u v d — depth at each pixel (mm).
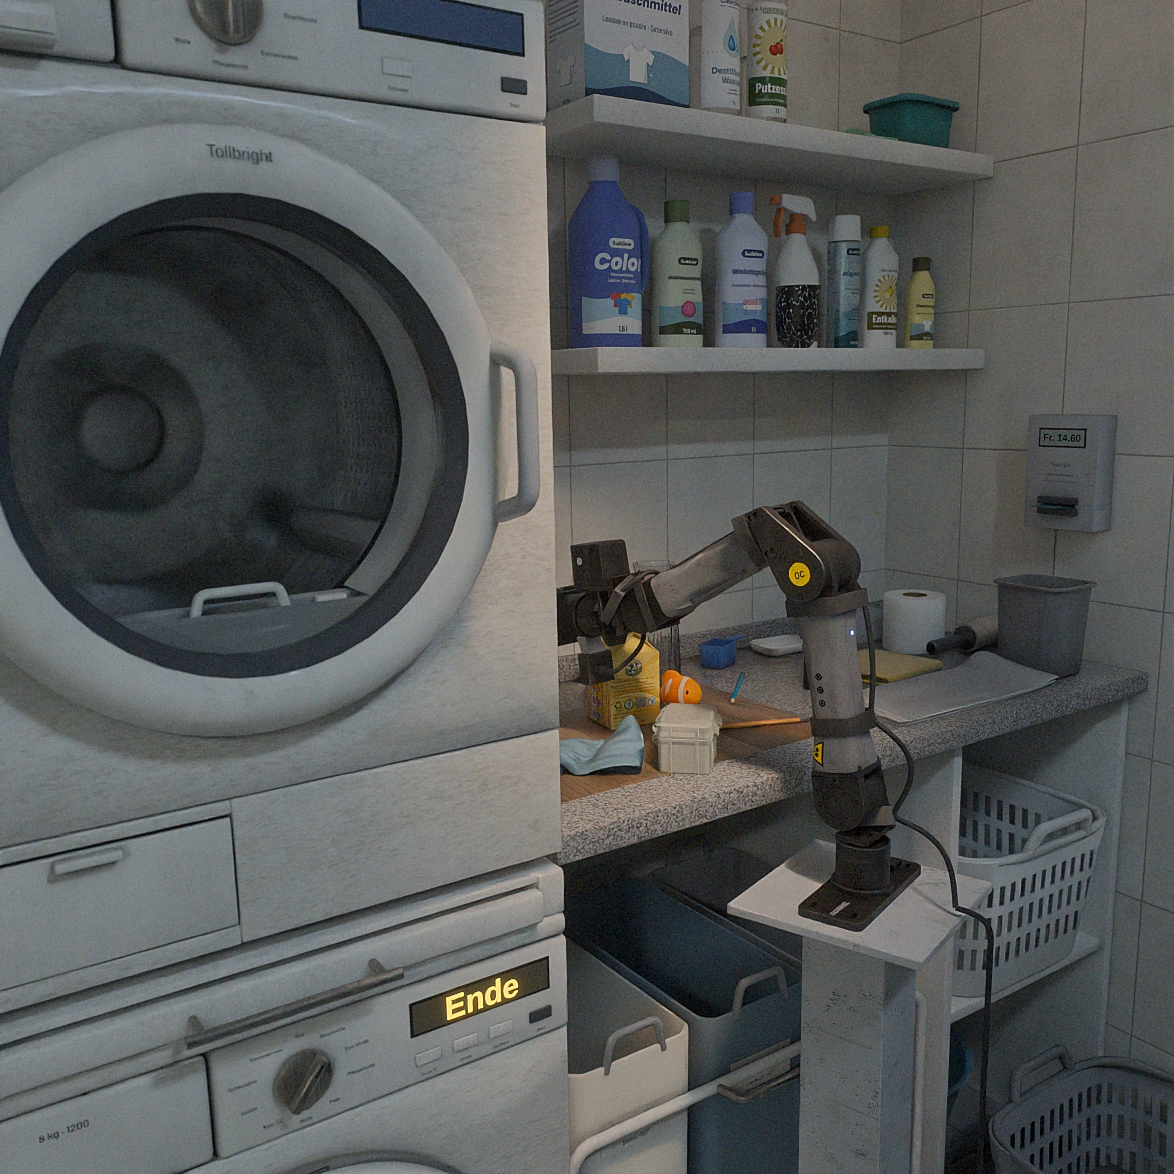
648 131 1562
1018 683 1752
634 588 1415
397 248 902
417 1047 1067
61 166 767
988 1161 1996
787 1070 1562
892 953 1155
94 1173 910
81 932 881
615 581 1434
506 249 1007
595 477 1852
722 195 1918
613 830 1242
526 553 1063
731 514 2030
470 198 980
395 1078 1059
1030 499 1920
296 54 876
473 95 964
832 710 1251
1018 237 1945
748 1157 1544
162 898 913
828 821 1274
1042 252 1910
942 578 2164
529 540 1063
